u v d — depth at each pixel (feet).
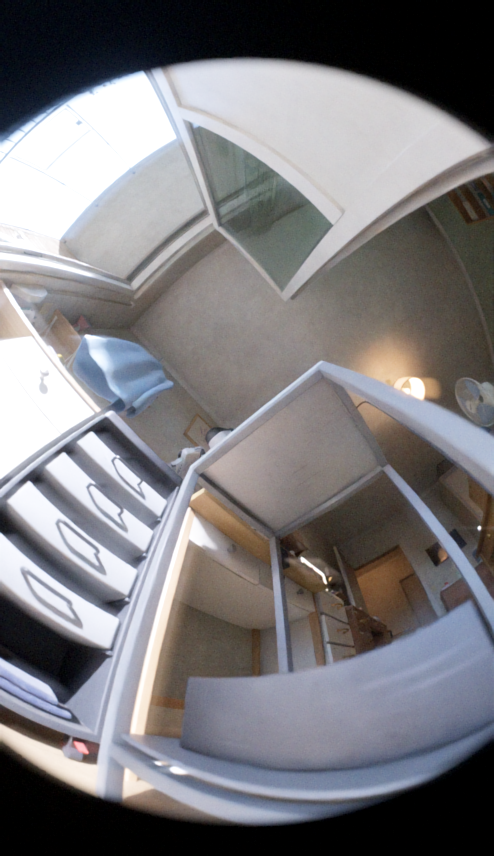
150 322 6.652
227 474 1.967
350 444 1.825
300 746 0.175
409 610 9.097
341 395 1.561
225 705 0.372
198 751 0.217
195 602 2.511
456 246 4.210
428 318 6.176
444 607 5.236
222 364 7.357
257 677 0.426
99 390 2.862
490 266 3.376
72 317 3.523
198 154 1.343
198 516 2.183
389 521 10.526
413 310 6.124
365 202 0.840
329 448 1.844
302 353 7.146
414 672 0.214
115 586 1.135
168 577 1.436
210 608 2.591
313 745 0.167
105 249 5.225
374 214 0.888
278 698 0.336
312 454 1.871
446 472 8.003
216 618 2.827
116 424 2.052
